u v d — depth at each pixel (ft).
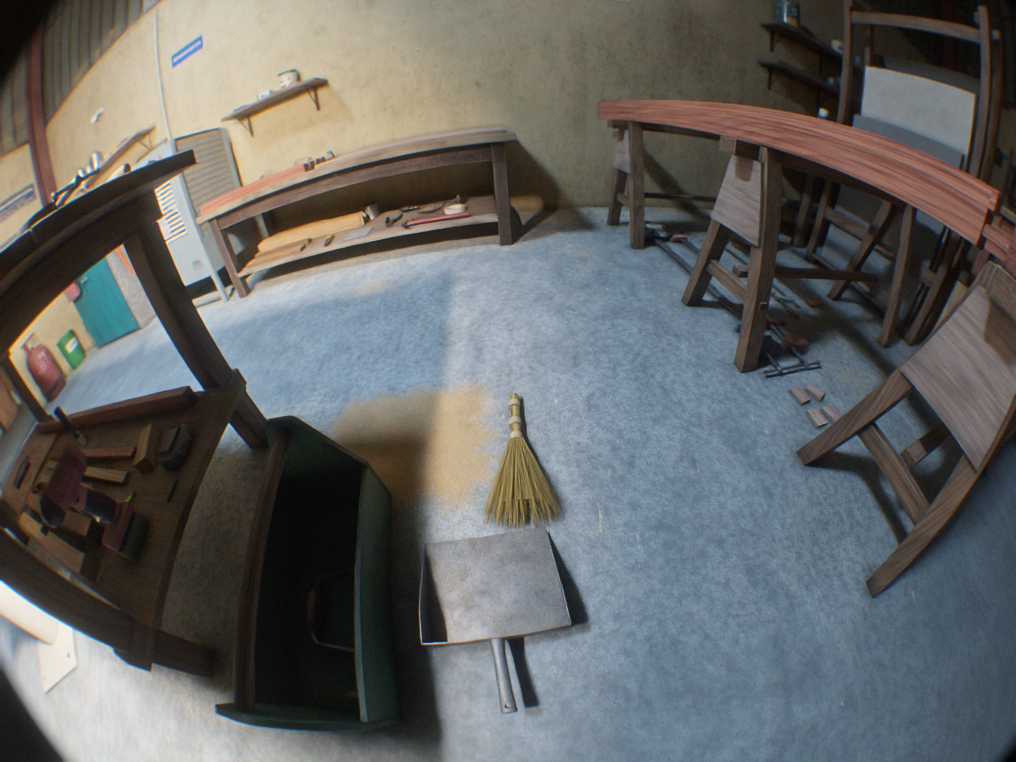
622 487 2.210
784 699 1.003
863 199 3.601
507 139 4.155
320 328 3.879
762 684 1.118
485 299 4.106
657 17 4.149
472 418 2.704
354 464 1.860
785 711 0.943
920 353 1.080
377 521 1.823
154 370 3.523
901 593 1.183
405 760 0.934
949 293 2.612
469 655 1.441
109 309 4.161
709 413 2.641
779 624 1.362
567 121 5.736
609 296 4.061
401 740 1.025
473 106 5.307
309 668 1.230
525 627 1.562
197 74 2.942
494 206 5.654
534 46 4.589
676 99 5.456
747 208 2.389
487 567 1.834
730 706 1.072
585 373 3.062
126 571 0.785
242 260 6.100
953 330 0.841
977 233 0.585
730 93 5.279
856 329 3.536
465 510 2.120
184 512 1.182
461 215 5.166
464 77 4.870
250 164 4.895
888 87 2.133
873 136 1.025
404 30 3.962
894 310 2.927
